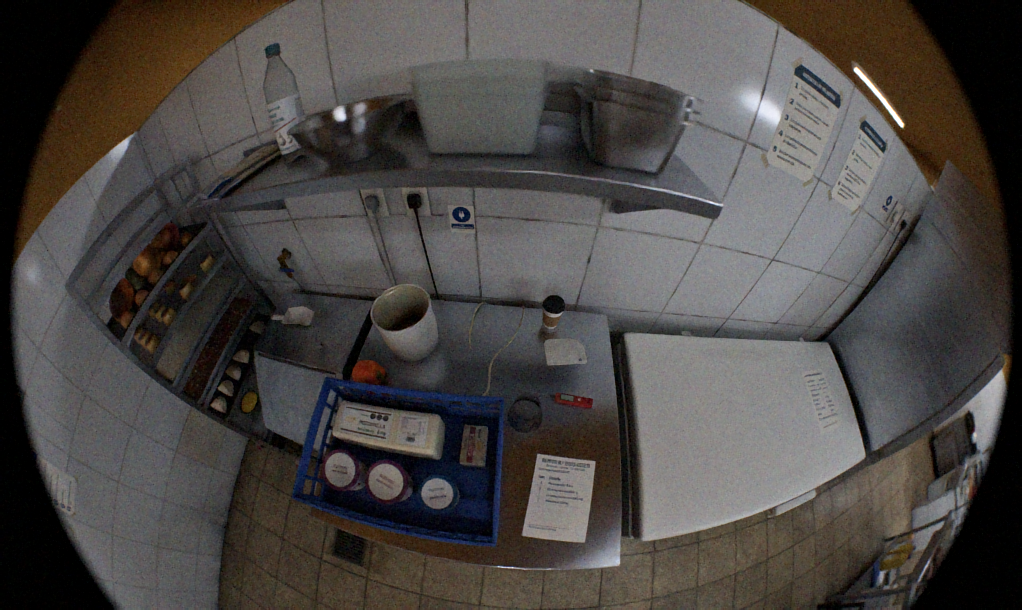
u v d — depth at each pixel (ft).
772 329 3.176
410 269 2.980
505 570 3.275
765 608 1.734
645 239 2.397
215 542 2.147
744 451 2.003
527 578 3.178
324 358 2.695
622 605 2.694
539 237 2.525
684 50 1.132
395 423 1.881
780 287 2.545
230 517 2.834
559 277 2.882
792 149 1.373
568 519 1.725
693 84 1.302
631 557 3.311
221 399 2.566
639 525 1.730
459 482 1.889
